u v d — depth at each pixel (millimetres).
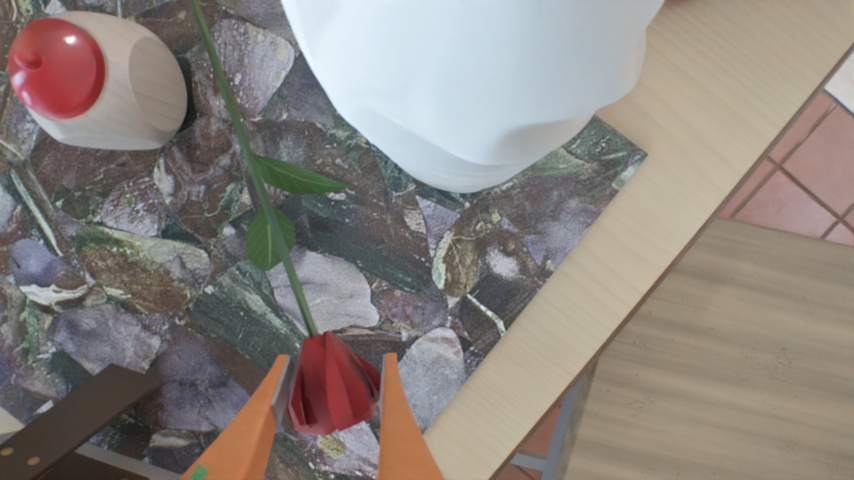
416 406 210
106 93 162
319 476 217
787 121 188
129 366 221
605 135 192
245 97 204
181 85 197
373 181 202
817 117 861
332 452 216
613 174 193
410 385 209
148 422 223
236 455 130
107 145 191
